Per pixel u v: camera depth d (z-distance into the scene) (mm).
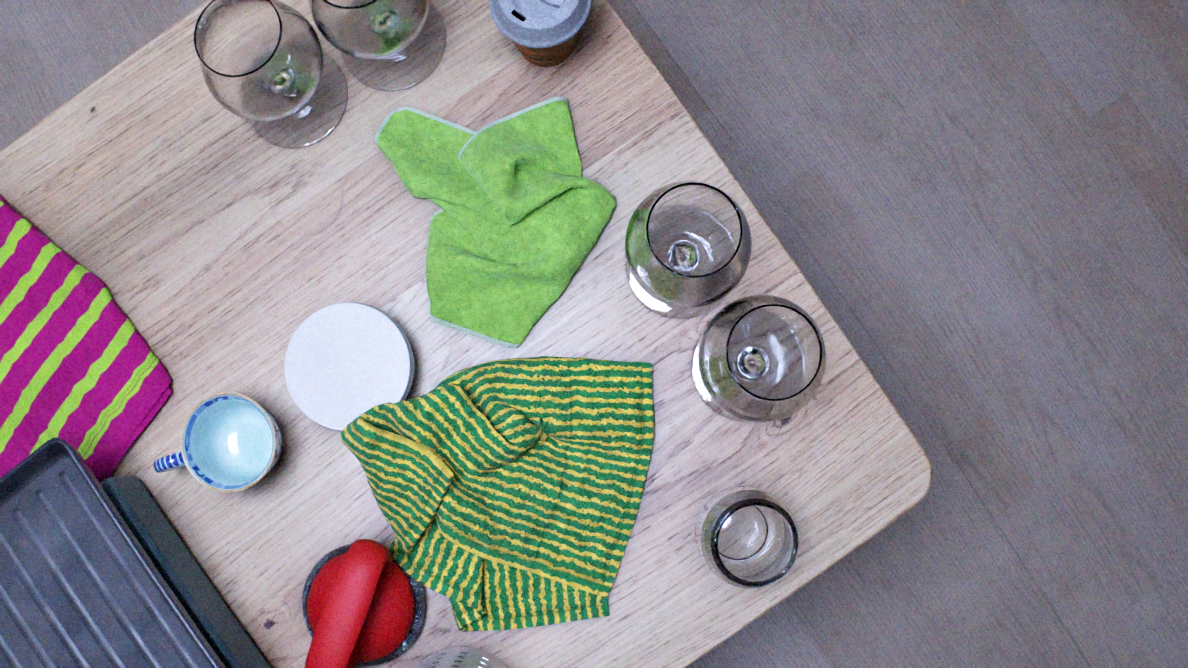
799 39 1789
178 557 971
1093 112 1779
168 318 1035
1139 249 1761
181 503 1022
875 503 1019
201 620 937
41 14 1800
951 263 1761
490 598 1010
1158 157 1773
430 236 1028
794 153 1775
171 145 1048
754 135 1778
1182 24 1791
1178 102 1780
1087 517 1729
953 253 1762
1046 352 1749
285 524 1020
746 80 1784
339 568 923
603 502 1005
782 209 1768
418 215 1041
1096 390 1744
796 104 1781
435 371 1030
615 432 1005
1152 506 1729
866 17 1792
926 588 1722
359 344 988
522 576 1012
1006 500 1732
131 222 1042
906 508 1019
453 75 1052
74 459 884
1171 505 1729
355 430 951
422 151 1037
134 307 1036
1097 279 1758
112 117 1050
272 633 1012
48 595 895
